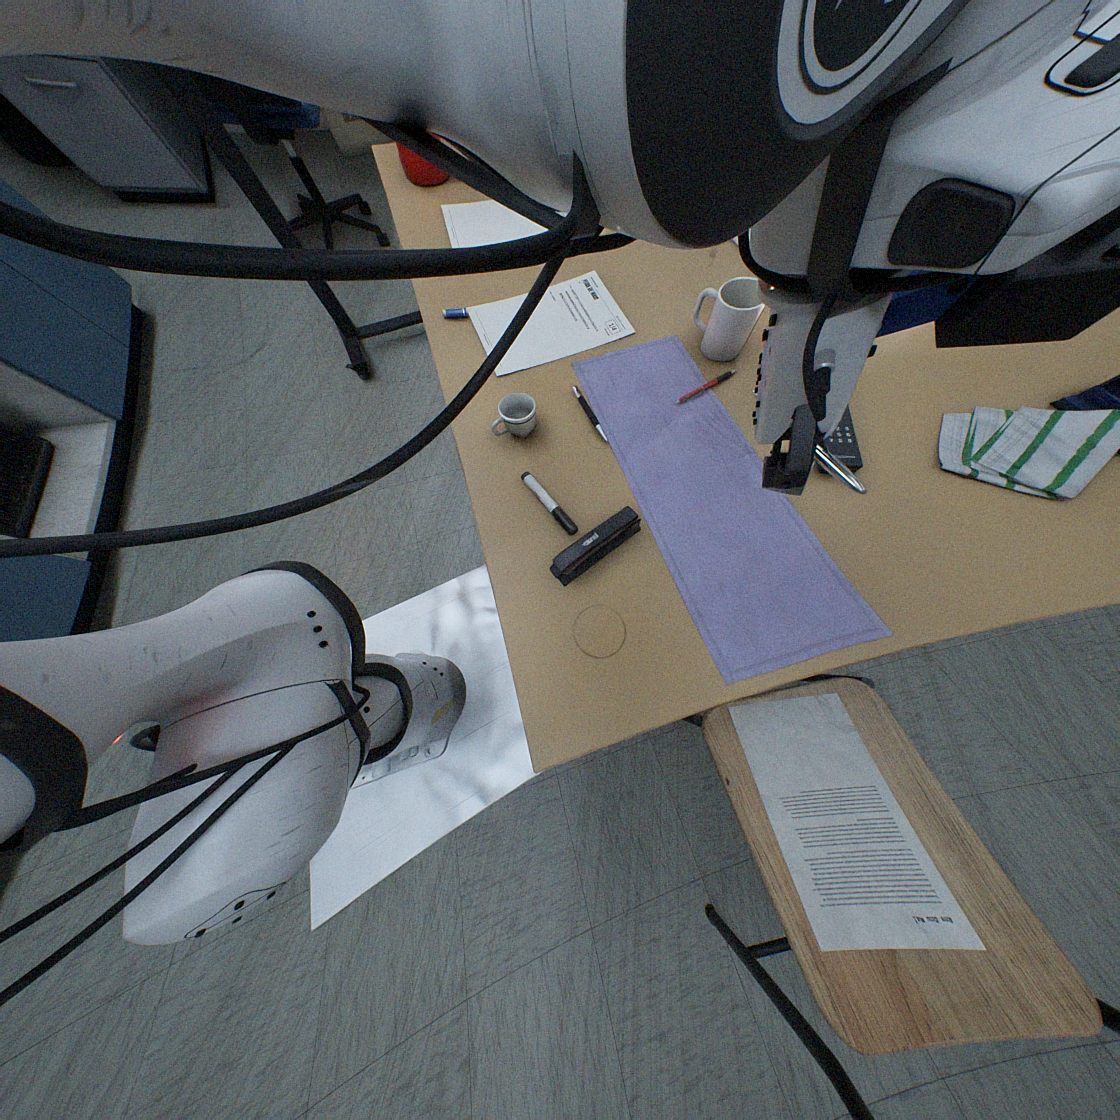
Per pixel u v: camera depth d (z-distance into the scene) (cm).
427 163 92.1
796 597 49.5
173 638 26.5
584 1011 90.5
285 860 27.5
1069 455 56.0
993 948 60.4
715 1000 90.7
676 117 10.1
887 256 16.6
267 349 185.6
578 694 45.4
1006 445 57.2
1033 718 111.5
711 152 10.5
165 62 13.2
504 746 60.6
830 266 17.5
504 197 15.6
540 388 67.8
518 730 61.4
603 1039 89.2
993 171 14.0
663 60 9.5
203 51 13.2
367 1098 88.8
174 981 97.3
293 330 191.1
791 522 54.2
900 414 61.6
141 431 165.0
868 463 58.1
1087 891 98.9
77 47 12.0
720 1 8.9
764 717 70.8
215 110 171.7
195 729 28.2
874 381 64.8
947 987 58.9
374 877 55.2
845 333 20.5
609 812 102.9
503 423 64.5
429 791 58.7
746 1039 89.1
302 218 209.8
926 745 108.5
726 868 98.2
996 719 111.2
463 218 89.8
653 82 9.8
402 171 97.7
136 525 146.4
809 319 20.6
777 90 9.9
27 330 142.8
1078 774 106.9
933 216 15.4
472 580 72.9
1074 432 57.2
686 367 68.4
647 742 109.2
